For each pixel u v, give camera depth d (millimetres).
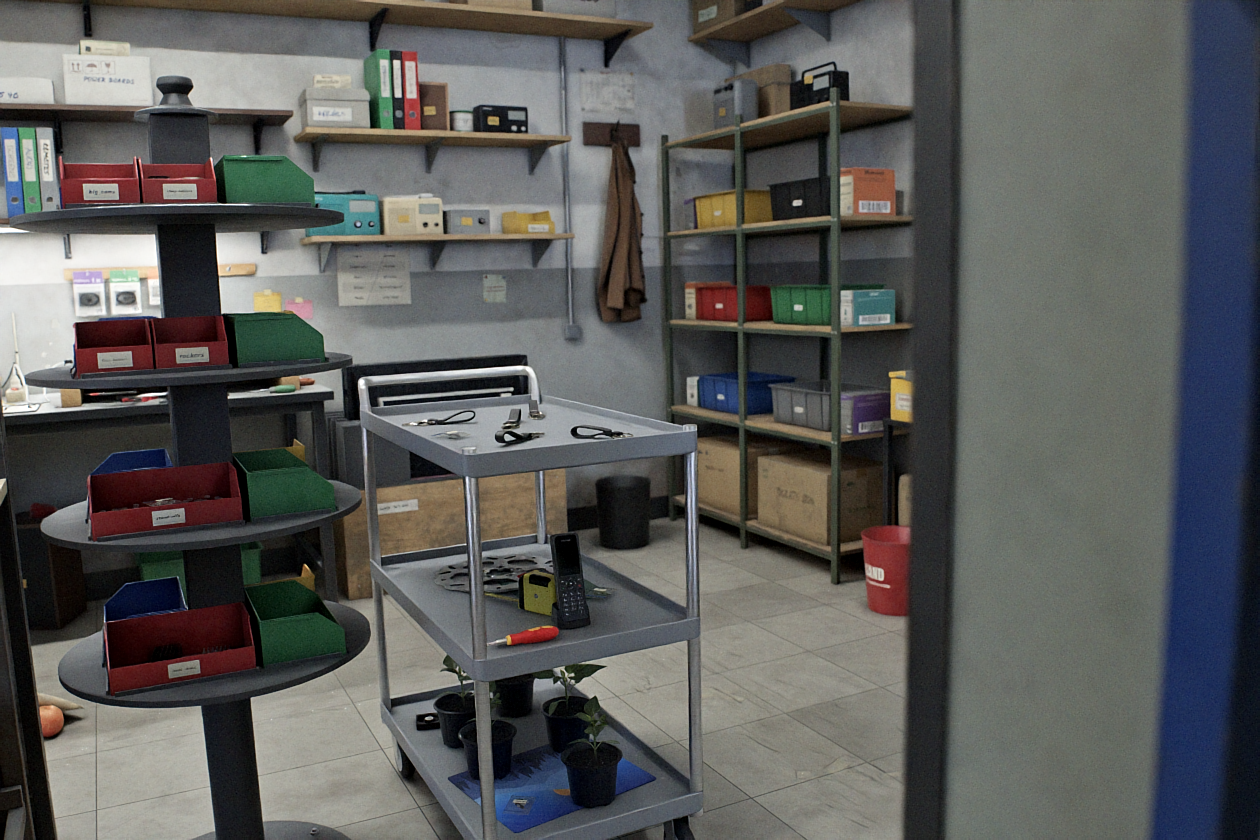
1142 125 417
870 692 2806
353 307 4154
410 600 2050
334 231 3944
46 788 2050
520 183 4418
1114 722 455
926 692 562
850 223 3922
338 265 4106
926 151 526
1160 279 417
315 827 2155
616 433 1896
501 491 3993
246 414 3377
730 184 4896
